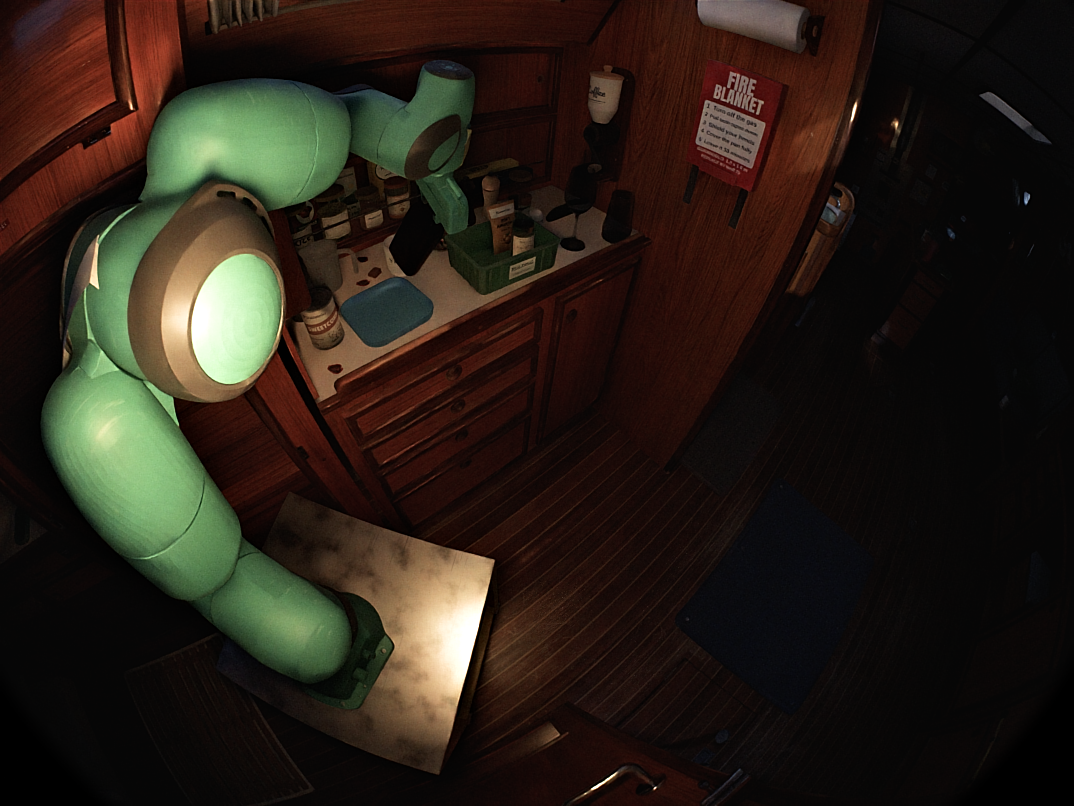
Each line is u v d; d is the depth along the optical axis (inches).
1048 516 21.56
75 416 4.37
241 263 6.42
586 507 57.62
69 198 8.91
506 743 28.47
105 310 5.01
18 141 4.85
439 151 19.11
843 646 36.65
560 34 35.74
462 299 36.02
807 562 48.85
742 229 36.47
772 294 36.29
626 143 42.64
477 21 28.84
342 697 15.76
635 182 44.33
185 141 6.28
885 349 88.07
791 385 77.40
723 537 53.69
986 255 92.01
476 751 30.26
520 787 15.11
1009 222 90.33
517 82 42.09
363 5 21.22
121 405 5.49
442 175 25.60
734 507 57.44
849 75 21.13
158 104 10.56
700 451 65.26
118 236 5.32
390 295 35.72
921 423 68.98
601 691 37.32
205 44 15.52
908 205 103.28
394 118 17.53
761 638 40.75
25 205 6.74
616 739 16.86
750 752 27.16
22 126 4.72
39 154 6.20
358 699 16.61
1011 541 30.21
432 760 14.34
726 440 66.97
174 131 6.11
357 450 32.80
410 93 34.44
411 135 17.60
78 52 5.53
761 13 20.87
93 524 4.65
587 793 8.84
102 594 18.52
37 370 9.59
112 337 5.19
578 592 47.92
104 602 18.81
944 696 19.21
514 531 54.26
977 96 37.57
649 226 45.69
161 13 7.98
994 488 44.87
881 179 103.92
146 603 24.28
